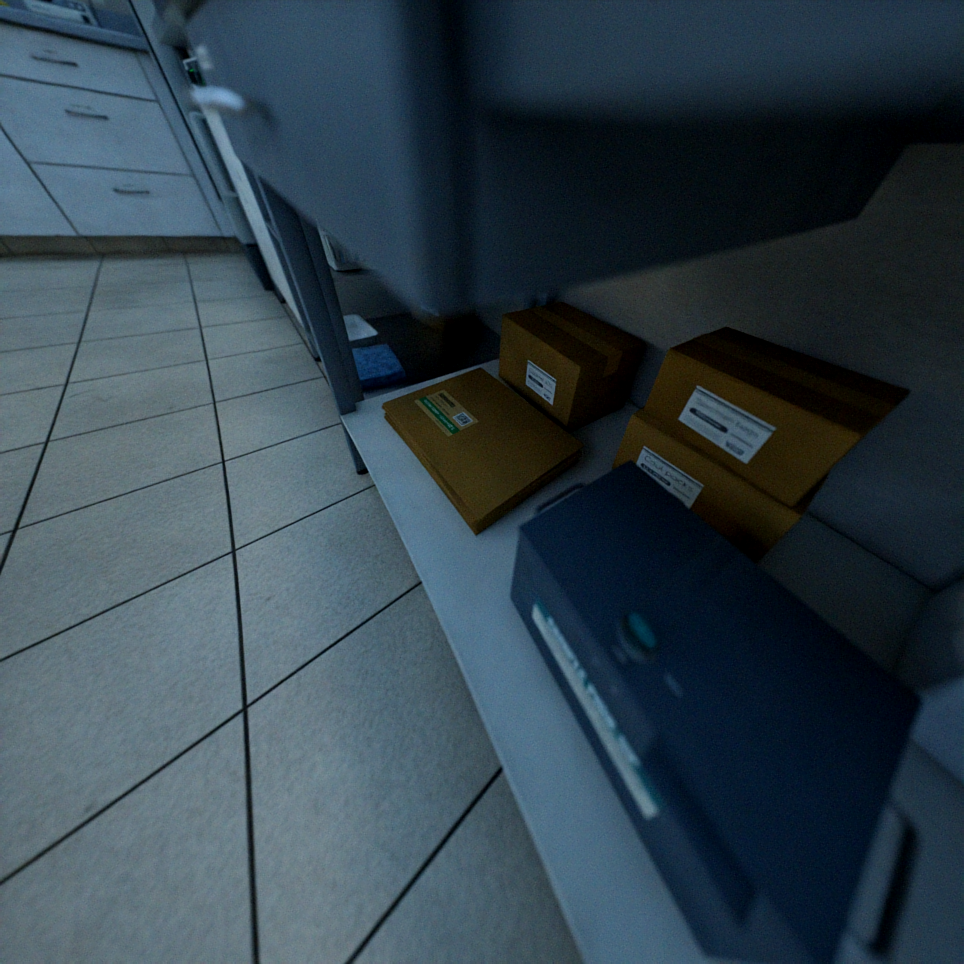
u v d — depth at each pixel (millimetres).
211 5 267
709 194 226
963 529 565
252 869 477
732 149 216
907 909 357
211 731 563
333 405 1162
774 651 334
